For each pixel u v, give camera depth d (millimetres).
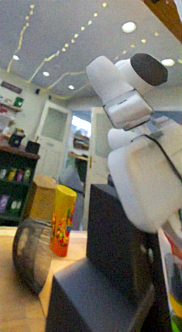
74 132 4759
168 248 379
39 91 3986
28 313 221
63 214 391
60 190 428
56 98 4334
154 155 190
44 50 2276
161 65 289
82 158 3868
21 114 3494
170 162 177
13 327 201
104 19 1402
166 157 180
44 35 1928
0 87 3496
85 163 4072
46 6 1481
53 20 1628
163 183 163
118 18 1343
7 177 1416
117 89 258
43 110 3893
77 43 1862
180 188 163
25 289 253
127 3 1190
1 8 1718
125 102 208
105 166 2082
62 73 2849
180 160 190
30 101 3790
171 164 176
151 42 1474
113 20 1380
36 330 206
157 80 285
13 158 1556
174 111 1892
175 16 575
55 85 3639
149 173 168
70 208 402
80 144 4682
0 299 227
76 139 4617
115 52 1787
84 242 433
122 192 162
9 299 231
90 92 3309
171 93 2036
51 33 1845
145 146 187
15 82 3789
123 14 1291
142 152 185
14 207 1321
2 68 3744
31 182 1449
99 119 2929
